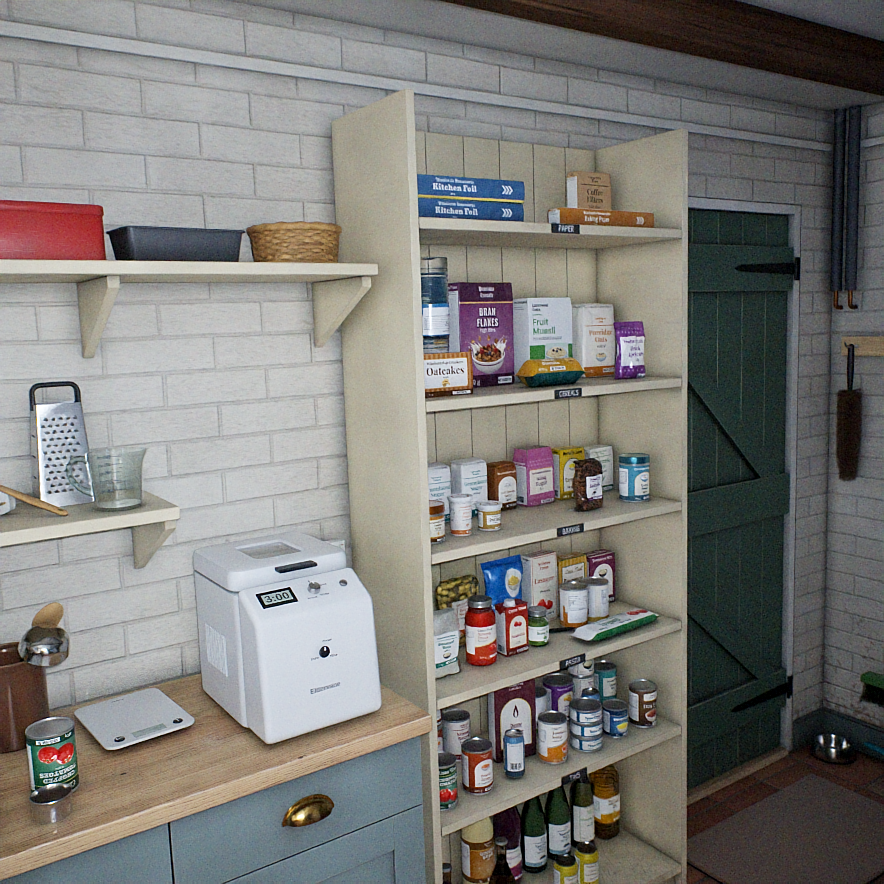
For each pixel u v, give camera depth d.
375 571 2.057
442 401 1.872
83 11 1.717
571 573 2.455
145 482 1.865
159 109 1.815
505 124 2.319
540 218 2.378
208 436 1.934
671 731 2.398
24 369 1.713
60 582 1.785
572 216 2.122
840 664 3.351
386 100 1.815
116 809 1.402
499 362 2.231
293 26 1.963
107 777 1.505
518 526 2.118
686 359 2.301
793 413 3.158
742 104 2.851
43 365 1.732
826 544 3.347
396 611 1.994
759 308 3.030
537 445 2.412
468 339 2.163
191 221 1.872
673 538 2.378
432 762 1.941
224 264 1.644
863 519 3.216
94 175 1.755
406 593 1.949
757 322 3.031
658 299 2.337
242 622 1.609
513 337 2.256
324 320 2.005
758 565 3.154
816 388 3.221
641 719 2.413
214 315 1.918
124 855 1.414
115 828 1.371
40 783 1.432
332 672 1.637
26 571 1.747
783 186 3.009
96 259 1.576
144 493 1.783
